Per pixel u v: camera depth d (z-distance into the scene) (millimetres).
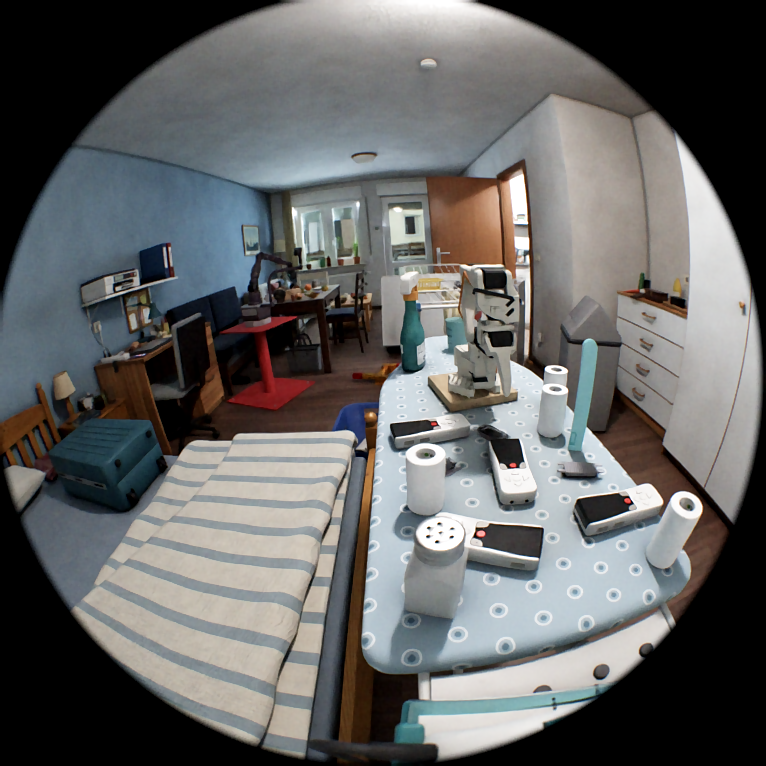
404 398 695
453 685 197
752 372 795
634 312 2003
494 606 254
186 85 1263
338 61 1445
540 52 1139
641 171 1848
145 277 2459
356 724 381
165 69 981
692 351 1274
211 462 1178
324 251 6262
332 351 4169
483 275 463
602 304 2320
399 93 2034
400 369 849
